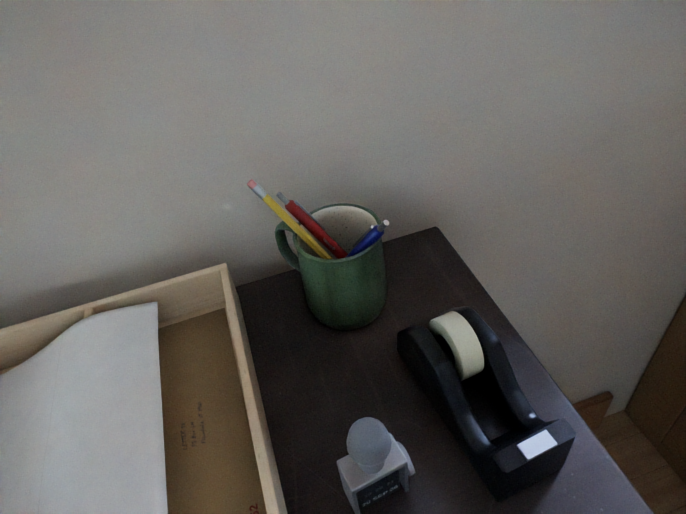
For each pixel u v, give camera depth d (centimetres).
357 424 31.5
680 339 98.3
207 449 40.4
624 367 107.2
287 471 39.1
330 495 37.4
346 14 42.9
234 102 44.8
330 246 47.3
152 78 41.4
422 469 38.0
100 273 51.8
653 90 59.2
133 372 41.3
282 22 41.7
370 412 42.0
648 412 113.9
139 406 38.9
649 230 77.4
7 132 40.6
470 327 38.2
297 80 45.2
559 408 40.3
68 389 41.0
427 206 59.9
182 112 43.9
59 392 41.3
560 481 36.2
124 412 38.5
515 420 38.0
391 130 51.6
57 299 52.2
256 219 53.5
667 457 112.1
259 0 40.1
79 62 39.0
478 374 41.5
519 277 74.8
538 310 82.2
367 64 46.3
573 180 64.9
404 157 54.3
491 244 68.0
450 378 37.7
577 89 55.7
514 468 32.3
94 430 37.5
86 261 50.4
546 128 57.9
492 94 52.6
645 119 61.9
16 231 46.2
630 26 52.5
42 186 44.3
